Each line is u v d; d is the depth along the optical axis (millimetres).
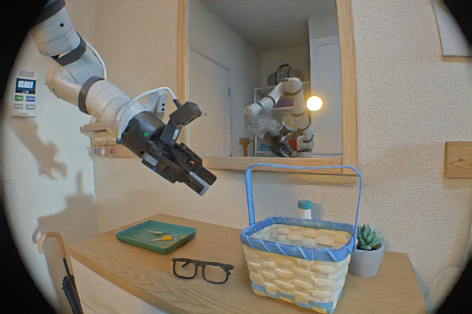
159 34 829
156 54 839
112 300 438
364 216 533
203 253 526
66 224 959
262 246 327
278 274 323
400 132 489
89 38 1043
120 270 437
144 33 870
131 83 915
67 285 789
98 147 1030
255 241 334
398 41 477
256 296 366
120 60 950
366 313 304
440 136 449
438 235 454
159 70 833
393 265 431
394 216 501
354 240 322
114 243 566
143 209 913
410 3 454
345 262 295
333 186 565
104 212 1063
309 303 306
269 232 456
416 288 343
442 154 448
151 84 857
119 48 953
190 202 790
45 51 289
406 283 363
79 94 334
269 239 450
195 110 345
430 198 463
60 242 790
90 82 341
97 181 1078
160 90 347
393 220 502
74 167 1005
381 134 508
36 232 827
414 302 307
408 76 473
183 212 808
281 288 328
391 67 489
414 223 480
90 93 339
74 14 952
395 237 500
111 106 340
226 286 396
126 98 358
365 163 528
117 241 580
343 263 288
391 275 397
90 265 467
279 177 631
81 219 1028
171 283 402
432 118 455
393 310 300
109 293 441
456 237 433
